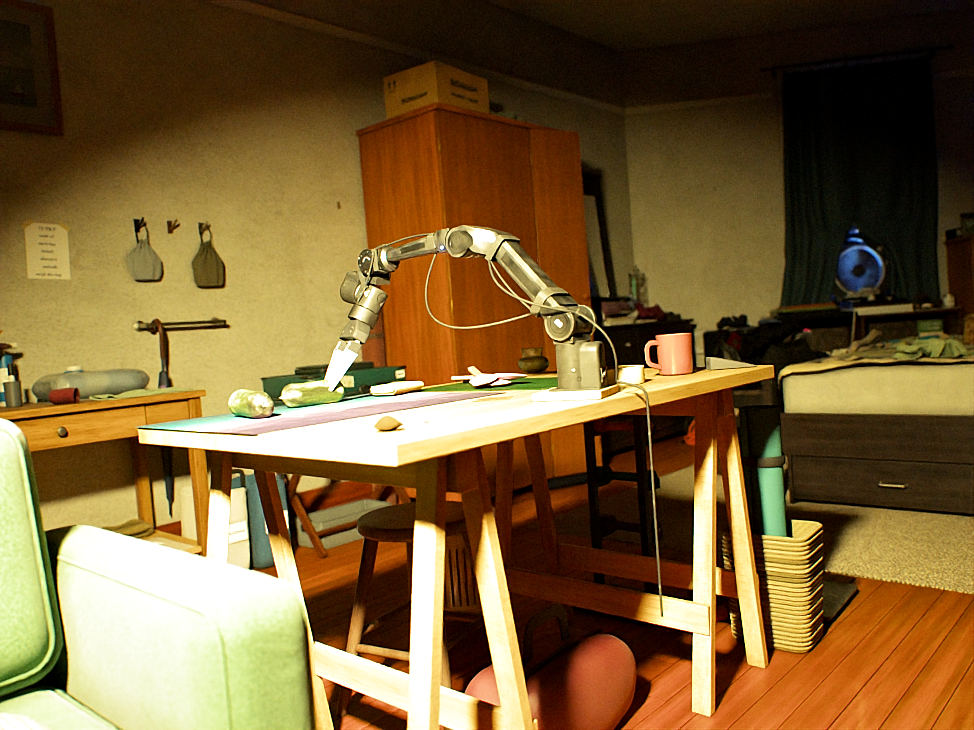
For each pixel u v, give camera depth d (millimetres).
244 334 3605
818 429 3404
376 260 1712
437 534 1136
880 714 1678
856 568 2596
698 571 1765
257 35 3696
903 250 5721
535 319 4190
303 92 3877
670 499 3776
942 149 5712
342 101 4051
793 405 3517
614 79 5931
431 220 3772
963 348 3267
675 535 3149
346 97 4071
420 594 1143
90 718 1008
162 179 3341
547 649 1659
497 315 3967
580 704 1561
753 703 1767
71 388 2579
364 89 4160
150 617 953
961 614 2170
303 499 3792
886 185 5682
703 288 6002
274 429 1271
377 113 4221
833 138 5726
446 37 4622
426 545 1142
